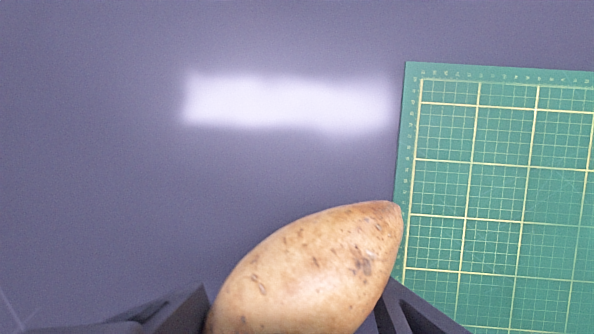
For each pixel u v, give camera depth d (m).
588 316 0.232
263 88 0.231
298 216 0.237
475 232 0.230
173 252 0.243
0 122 0.240
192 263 0.243
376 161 0.232
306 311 0.081
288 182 0.236
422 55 0.226
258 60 0.230
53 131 0.239
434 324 0.088
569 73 0.220
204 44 0.230
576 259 0.229
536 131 0.224
